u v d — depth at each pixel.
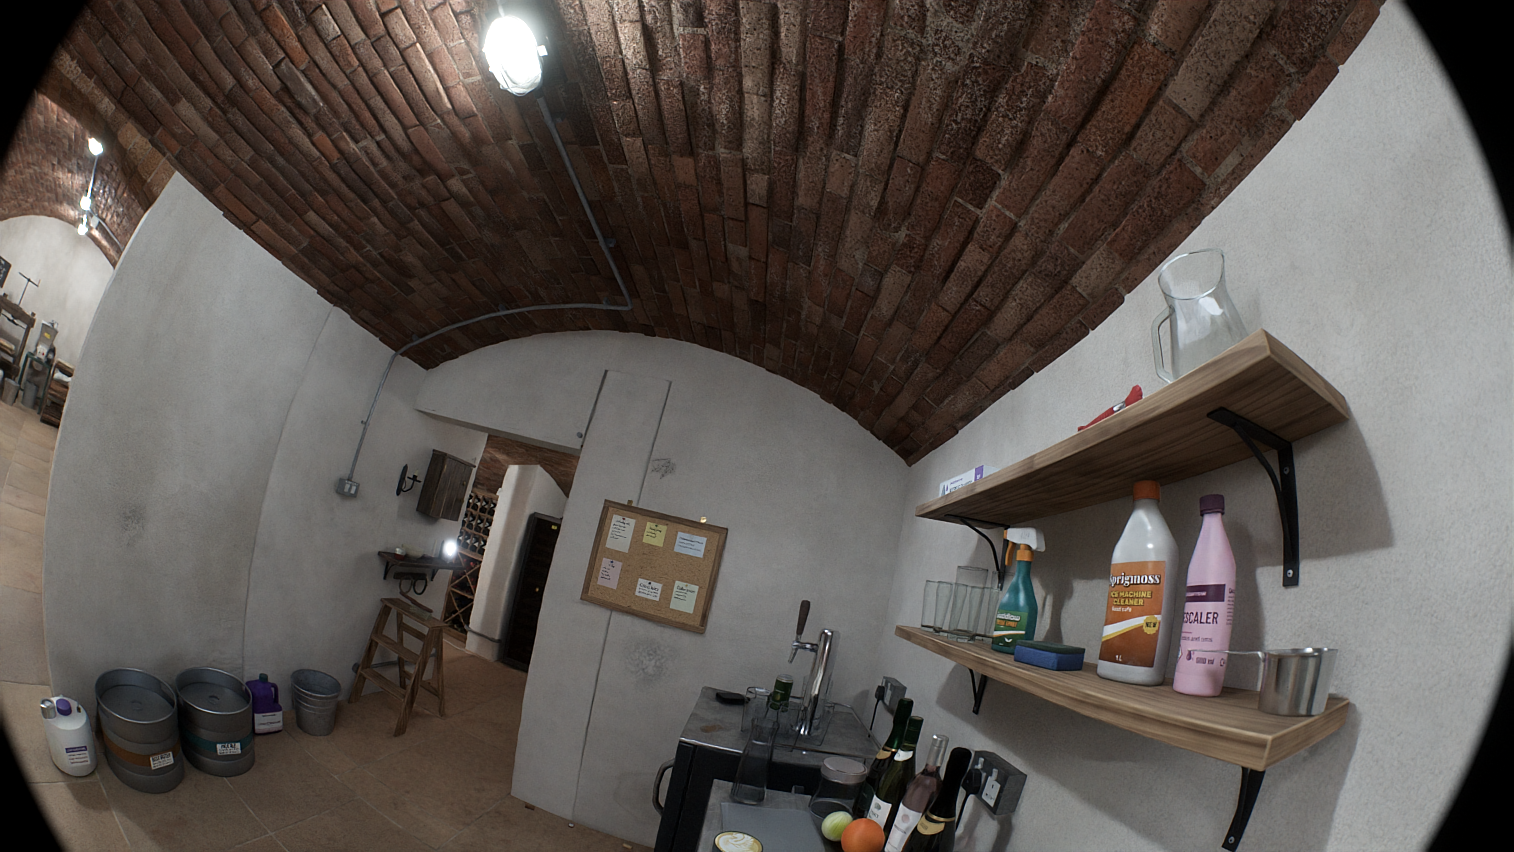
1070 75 0.378
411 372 2.016
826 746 1.179
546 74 0.741
